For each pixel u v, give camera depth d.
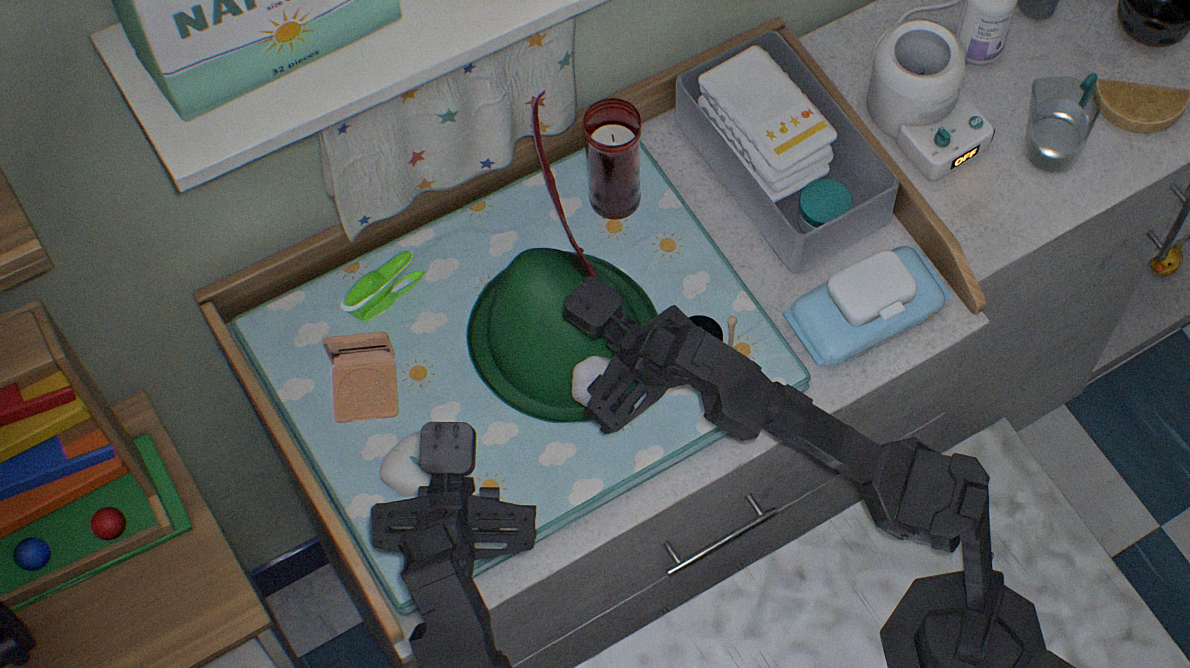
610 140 2.090
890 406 2.286
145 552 2.041
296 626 2.830
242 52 1.564
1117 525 3.059
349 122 1.861
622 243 2.172
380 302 2.075
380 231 2.137
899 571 2.157
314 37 1.610
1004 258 2.257
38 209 1.792
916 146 2.274
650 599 2.347
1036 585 2.166
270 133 1.603
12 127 1.677
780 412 1.674
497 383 2.057
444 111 1.929
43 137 1.712
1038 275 2.405
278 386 2.036
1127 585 2.178
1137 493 3.092
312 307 2.090
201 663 1.996
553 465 2.022
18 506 1.942
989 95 2.379
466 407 2.046
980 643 1.947
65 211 1.819
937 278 2.202
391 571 1.943
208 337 2.163
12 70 1.618
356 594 2.485
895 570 2.157
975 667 2.022
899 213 2.253
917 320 2.167
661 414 2.065
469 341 2.075
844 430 1.717
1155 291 3.193
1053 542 2.196
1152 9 2.461
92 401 1.808
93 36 1.635
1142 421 3.162
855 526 2.180
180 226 1.952
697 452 2.084
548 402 2.045
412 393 2.047
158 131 1.593
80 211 1.833
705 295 2.149
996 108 2.370
